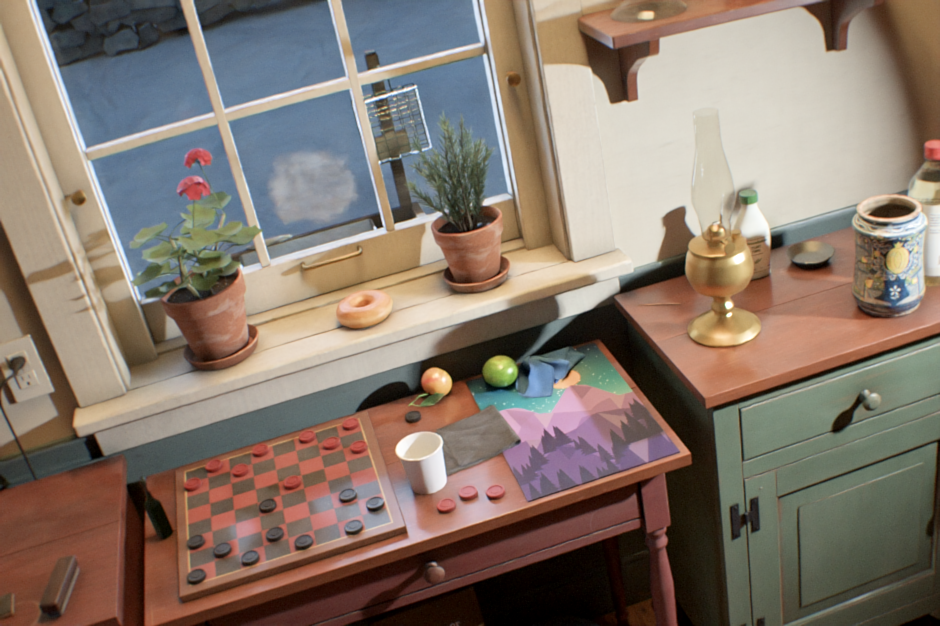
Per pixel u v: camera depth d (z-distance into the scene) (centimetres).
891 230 168.8
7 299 170.4
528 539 172.3
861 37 193.2
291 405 195.0
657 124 190.0
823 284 190.7
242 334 185.3
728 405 171.4
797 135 199.3
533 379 191.7
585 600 238.0
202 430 192.0
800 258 199.9
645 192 195.8
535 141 194.2
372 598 168.8
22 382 176.9
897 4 192.1
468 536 163.5
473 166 180.8
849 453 184.5
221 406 189.1
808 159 202.4
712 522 188.4
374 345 186.3
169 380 184.4
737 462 177.7
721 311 179.4
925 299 180.4
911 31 195.5
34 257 166.7
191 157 181.4
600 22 169.4
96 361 178.0
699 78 188.1
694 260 173.8
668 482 208.7
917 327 173.3
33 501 177.6
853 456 185.1
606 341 208.2
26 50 161.3
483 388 195.0
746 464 178.6
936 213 175.9
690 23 163.4
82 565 159.9
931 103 204.3
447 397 195.0
